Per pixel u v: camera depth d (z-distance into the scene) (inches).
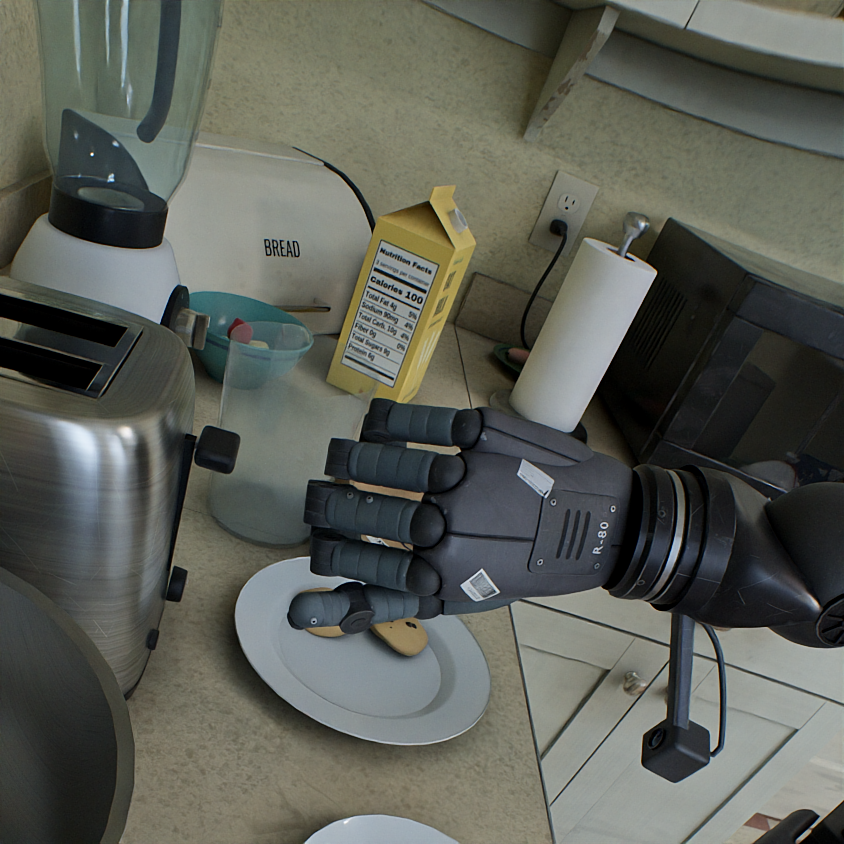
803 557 12.45
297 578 23.94
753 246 45.67
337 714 20.10
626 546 12.96
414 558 12.36
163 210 25.42
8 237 35.59
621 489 12.64
